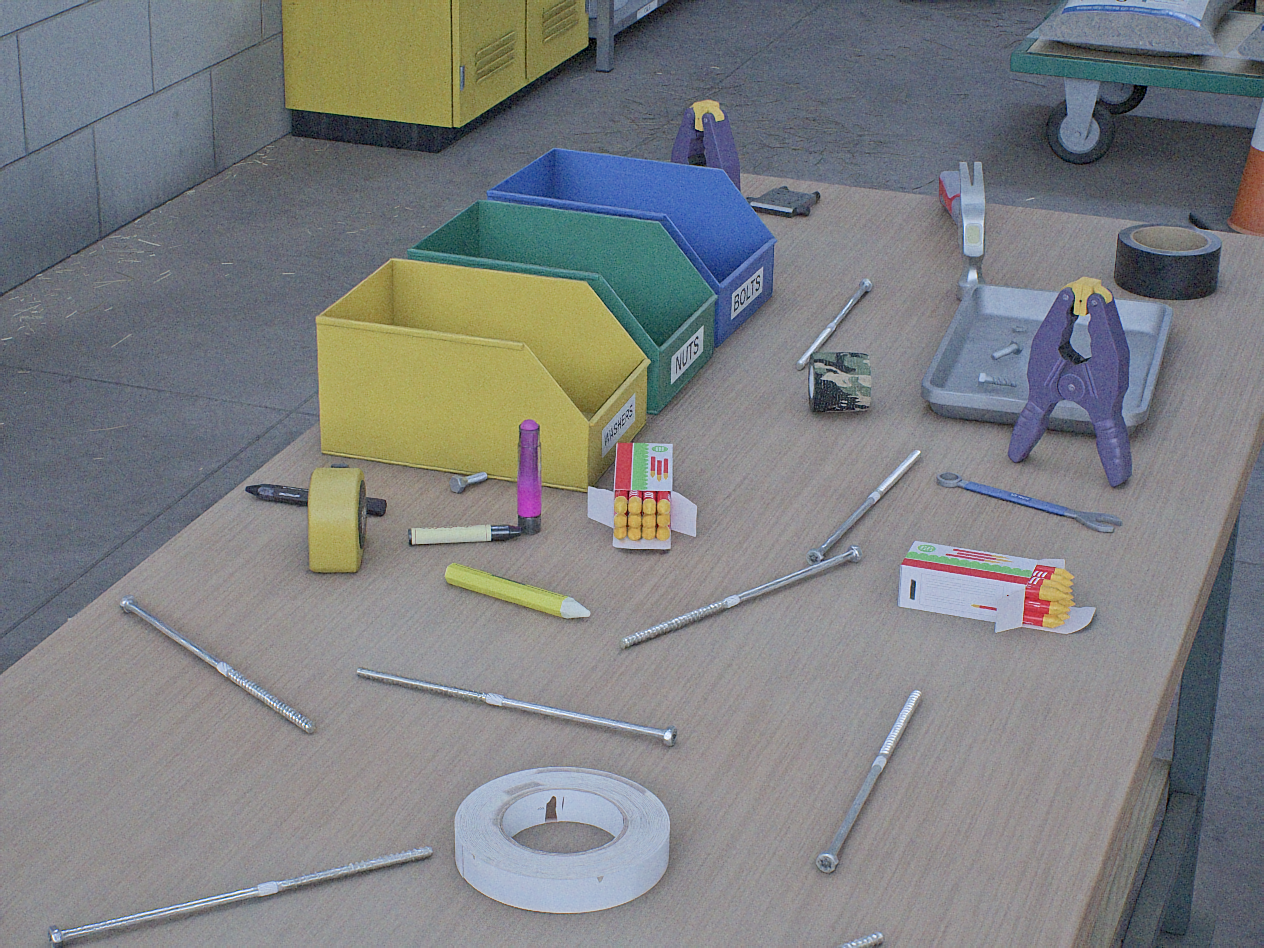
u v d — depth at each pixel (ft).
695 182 8.328
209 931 4.965
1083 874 5.201
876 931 5.002
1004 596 6.203
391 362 6.945
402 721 5.742
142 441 14.304
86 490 13.677
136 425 14.515
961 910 5.074
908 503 6.883
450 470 7.017
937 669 6.011
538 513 6.648
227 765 5.550
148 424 14.532
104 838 5.269
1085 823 5.384
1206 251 8.394
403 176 18.992
